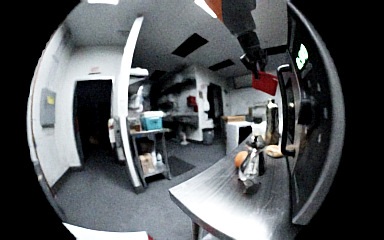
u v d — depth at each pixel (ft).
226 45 6.580
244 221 0.216
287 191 0.242
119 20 2.510
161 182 4.315
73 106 3.212
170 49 7.465
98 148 8.704
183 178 4.727
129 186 3.553
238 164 0.690
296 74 0.250
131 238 0.221
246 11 0.312
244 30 0.481
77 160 3.185
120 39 4.276
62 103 2.437
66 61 1.860
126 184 3.656
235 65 10.448
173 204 2.758
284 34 2.363
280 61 6.150
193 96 10.911
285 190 0.261
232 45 6.396
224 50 7.475
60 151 1.976
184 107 13.032
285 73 0.478
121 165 5.636
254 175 0.386
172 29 4.750
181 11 3.059
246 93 13.757
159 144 12.077
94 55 3.678
